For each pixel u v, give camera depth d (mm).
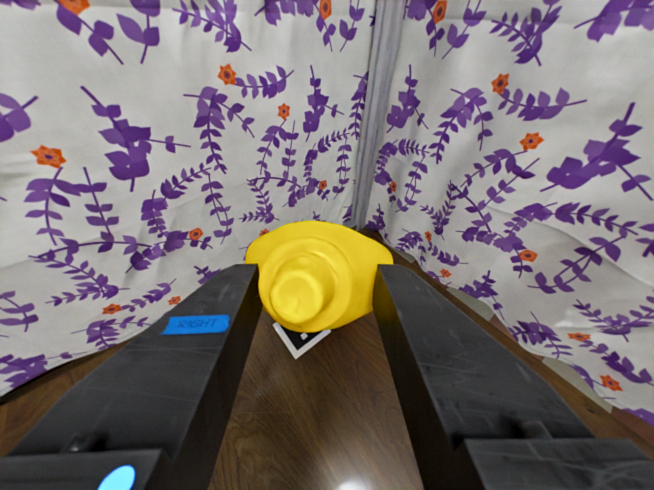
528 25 259
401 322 78
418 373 64
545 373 384
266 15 275
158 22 231
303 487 284
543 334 376
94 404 54
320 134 429
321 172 486
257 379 366
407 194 476
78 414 52
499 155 324
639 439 326
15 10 176
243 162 372
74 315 329
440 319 80
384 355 397
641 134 237
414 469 298
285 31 295
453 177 401
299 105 365
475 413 54
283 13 283
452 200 411
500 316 448
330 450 309
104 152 252
